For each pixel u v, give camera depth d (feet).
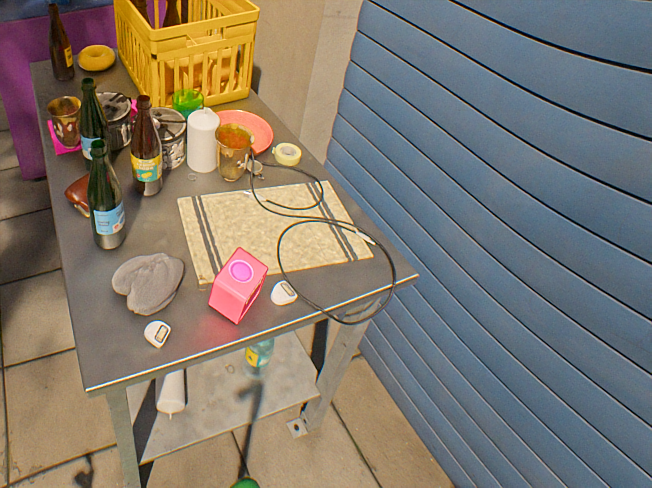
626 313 2.332
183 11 6.549
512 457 3.128
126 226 2.928
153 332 2.305
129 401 3.575
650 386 2.400
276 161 3.353
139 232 2.884
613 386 2.501
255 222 2.886
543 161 2.387
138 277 2.436
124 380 2.166
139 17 3.586
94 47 4.695
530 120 2.394
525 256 2.587
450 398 3.399
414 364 3.654
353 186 4.106
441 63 2.901
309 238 2.764
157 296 2.380
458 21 2.717
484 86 2.623
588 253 2.335
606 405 2.565
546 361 2.689
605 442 2.658
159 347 2.280
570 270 2.443
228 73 4.220
